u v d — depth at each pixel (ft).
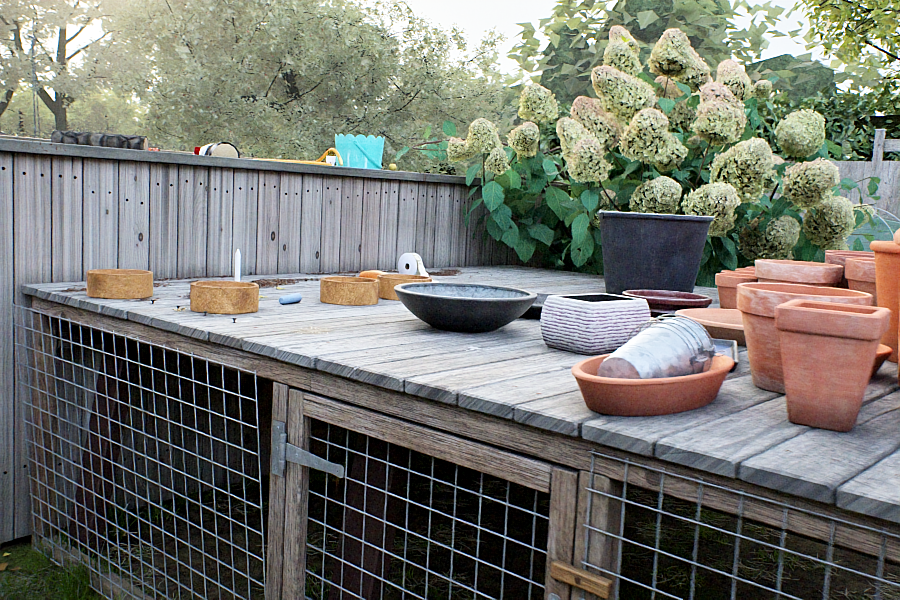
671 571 7.788
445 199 11.263
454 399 4.168
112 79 152.243
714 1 131.022
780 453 3.372
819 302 4.026
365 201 10.216
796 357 3.779
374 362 4.744
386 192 10.448
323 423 5.321
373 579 5.287
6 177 7.202
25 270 7.399
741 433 3.637
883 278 5.642
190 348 5.766
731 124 10.463
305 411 5.002
